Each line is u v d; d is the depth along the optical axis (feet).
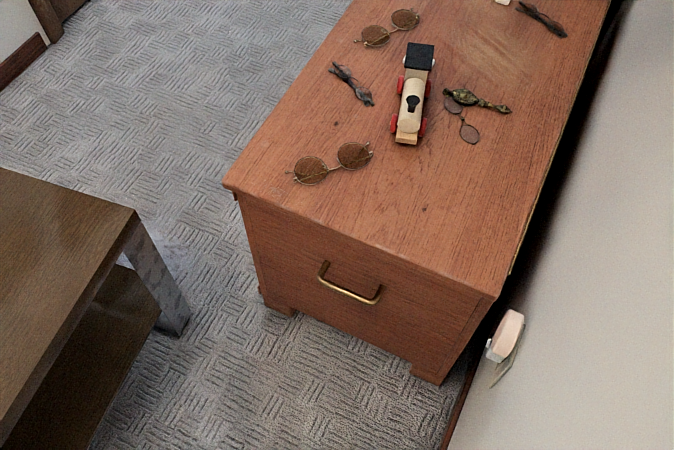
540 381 1.856
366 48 3.269
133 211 2.909
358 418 3.792
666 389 0.950
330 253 2.973
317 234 2.864
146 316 3.591
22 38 5.322
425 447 3.700
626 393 1.110
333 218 2.676
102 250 2.791
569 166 3.490
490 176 2.806
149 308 3.619
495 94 3.089
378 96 3.077
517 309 3.081
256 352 4.022
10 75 5.314
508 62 3.216
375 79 3.143
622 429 1.057
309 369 3.961
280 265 3.422
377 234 2.632
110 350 3.476
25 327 2.585
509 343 2.396
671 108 1.688
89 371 3.408
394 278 2.869
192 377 3.928
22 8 5.195
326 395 3.869
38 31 5.455
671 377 0.950
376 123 2.979
